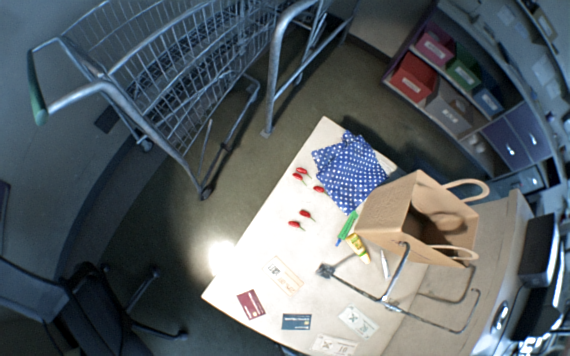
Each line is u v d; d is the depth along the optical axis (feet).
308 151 2.125
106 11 1.577
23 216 1.373
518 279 0.899
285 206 1.929
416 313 1.592
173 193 3.672
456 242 1.448
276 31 1.939
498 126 3.340
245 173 3.979
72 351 1.257
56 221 2.313
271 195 1.943
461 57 3.631
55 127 1.789
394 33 4.512
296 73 3.490
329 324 1.629
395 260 1.890
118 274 3.000
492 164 4.668
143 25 2.350
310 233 1.881
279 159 4.152
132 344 1.542
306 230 1.885
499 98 3.192
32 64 0.550
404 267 1.876
